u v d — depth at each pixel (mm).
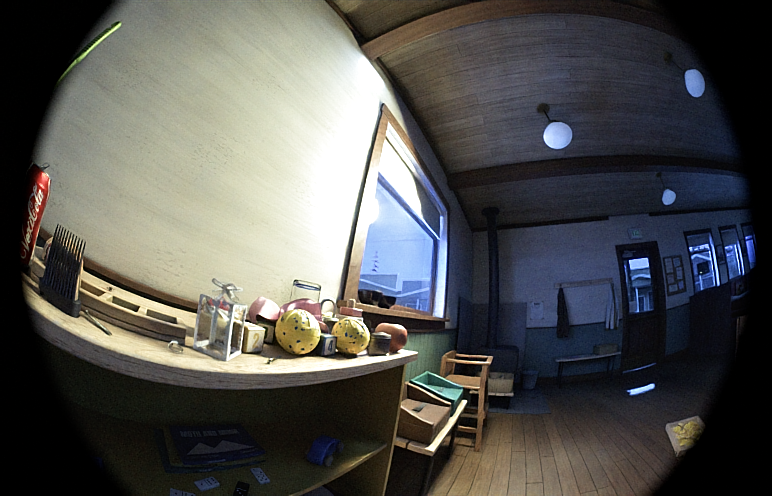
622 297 1857
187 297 336
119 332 74
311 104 704
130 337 83
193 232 365
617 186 1703
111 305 76
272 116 557
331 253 779
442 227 2231
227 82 392
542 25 616
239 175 477
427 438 607
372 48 1024
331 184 800
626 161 1216
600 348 1701
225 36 322
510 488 449
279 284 577
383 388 523
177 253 325
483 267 3432
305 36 628
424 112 1681
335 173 822
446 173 2376
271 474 202
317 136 738
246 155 491
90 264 111
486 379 1326
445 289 1973
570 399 1393
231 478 139
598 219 2457
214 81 353
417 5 759
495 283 2652
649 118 660
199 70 298
